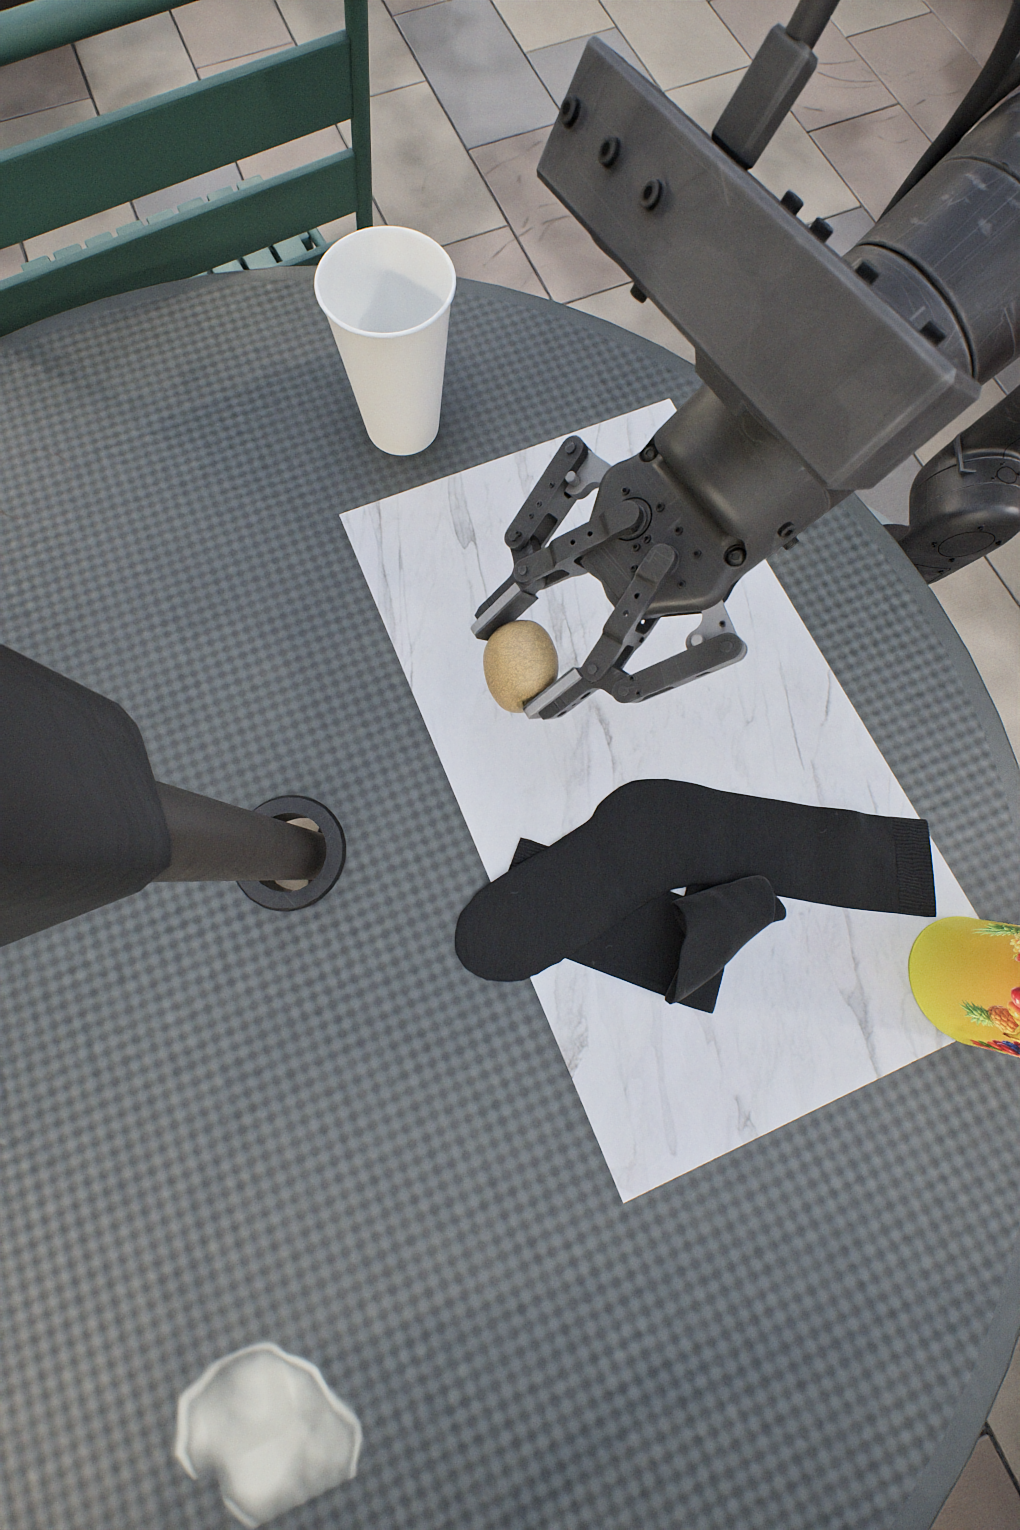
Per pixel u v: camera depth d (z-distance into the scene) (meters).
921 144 1.510
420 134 1.514
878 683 0.399
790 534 0.217
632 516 0.241
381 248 0.358
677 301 0.130
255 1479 0.297
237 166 1.494
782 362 0.118
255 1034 0.346
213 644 0.405
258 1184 0.328
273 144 0.455
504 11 1.626
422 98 1.544
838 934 0.359
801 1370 0.309
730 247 0.119
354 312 0.383
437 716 0.392
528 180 1.477
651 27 1.612
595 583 0.415
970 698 0.397
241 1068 0.342
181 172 0.442
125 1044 0.345
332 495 0.433
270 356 0.463
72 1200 0.326
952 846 0.373
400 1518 0.294
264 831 0.276
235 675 0.399
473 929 0.358
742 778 0.382
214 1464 0.299
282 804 0.376
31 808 0.105
